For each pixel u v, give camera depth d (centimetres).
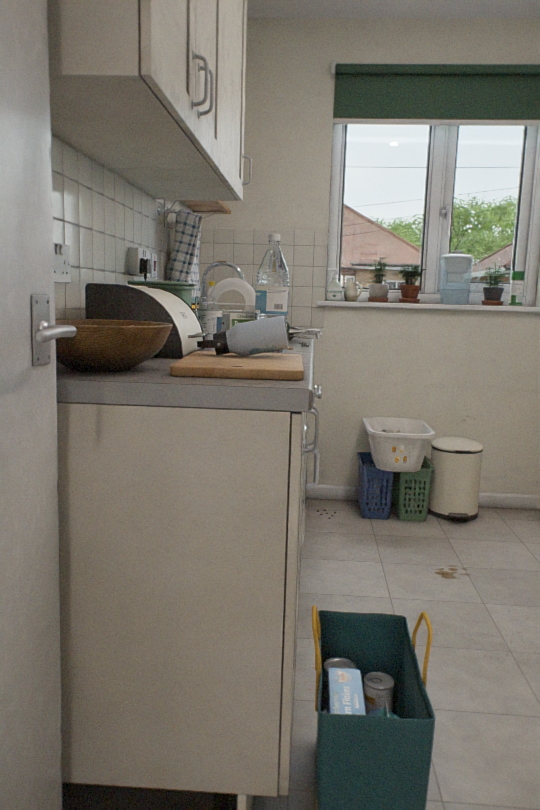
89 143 158.3
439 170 348.7
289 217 343.1
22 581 100.7
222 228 346.0
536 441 352.3
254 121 337.3
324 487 361.6
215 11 173.2
